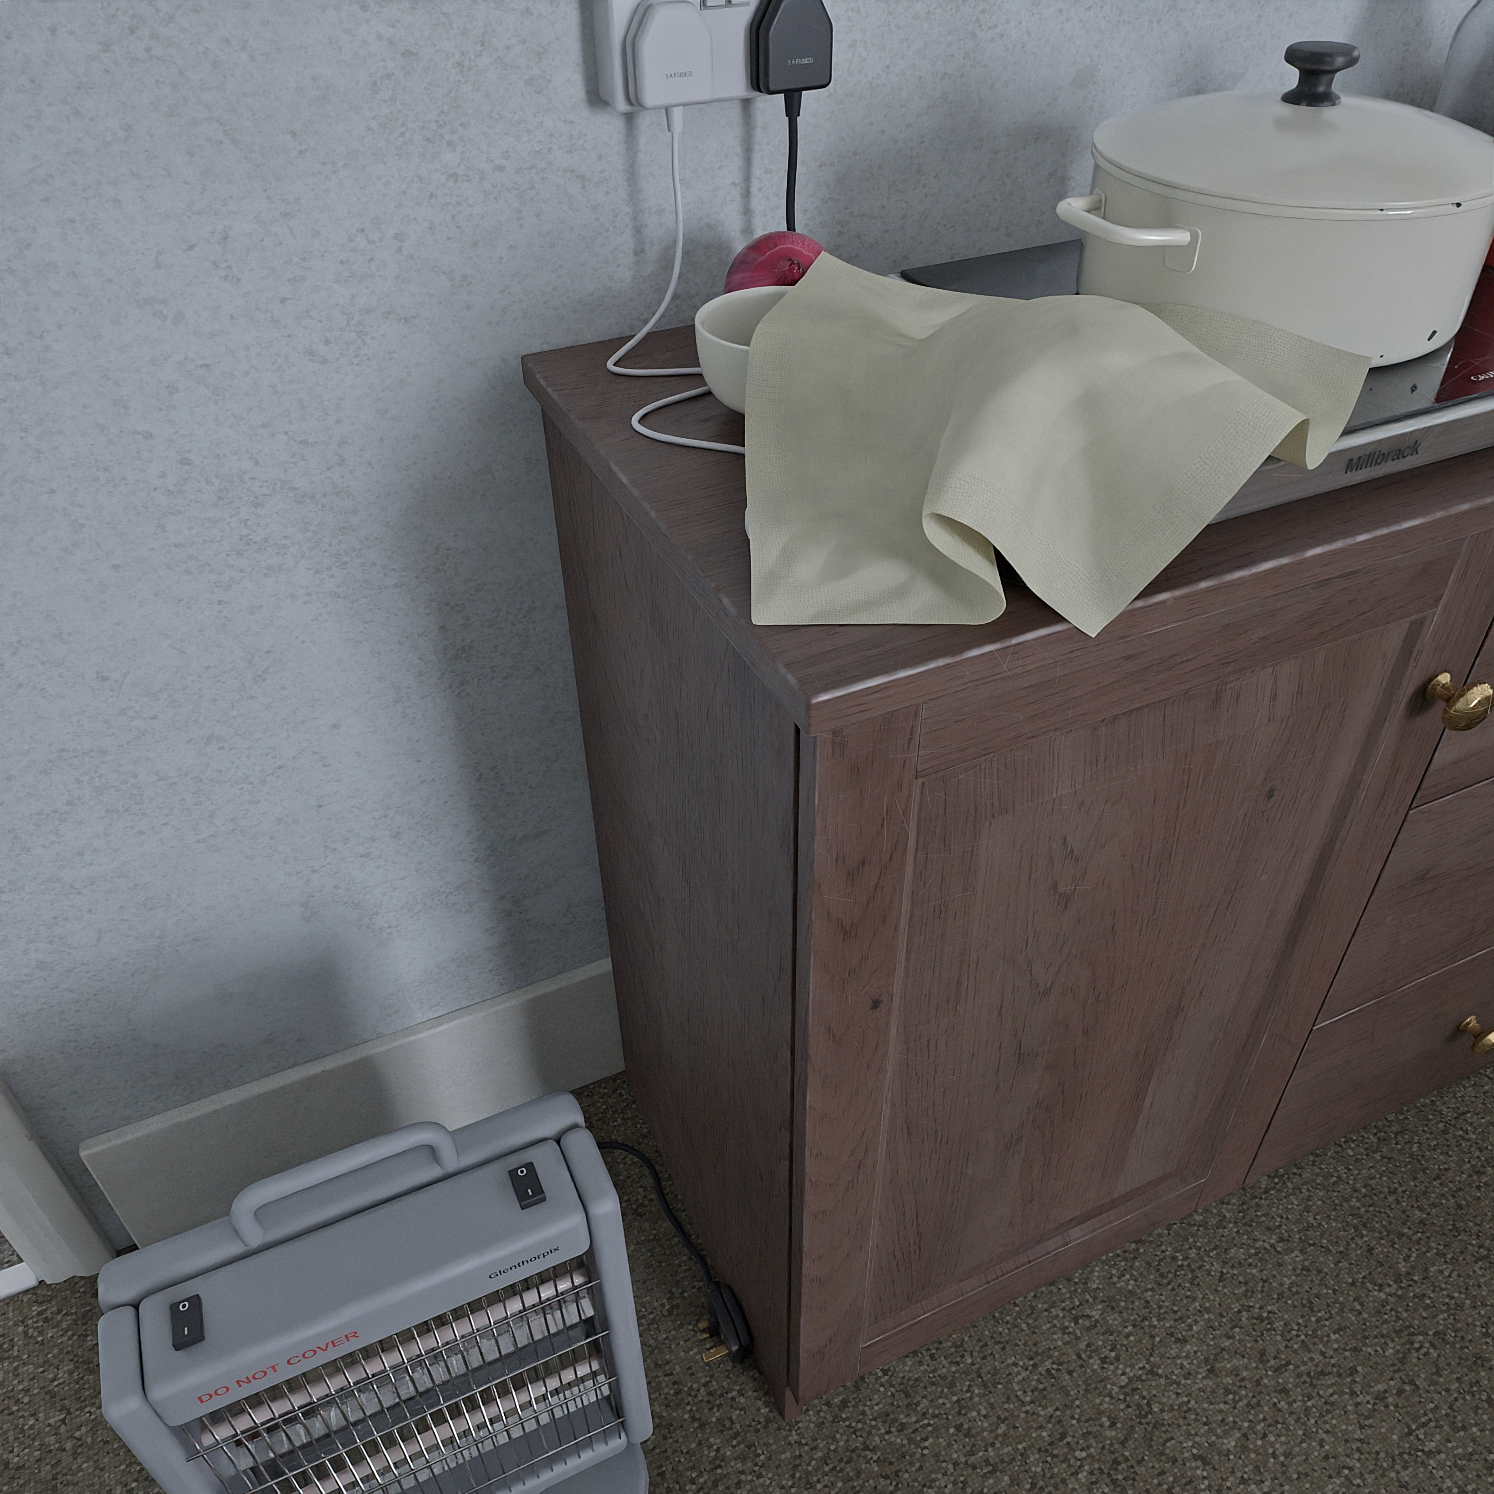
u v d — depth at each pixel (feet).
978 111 2.880
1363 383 2.146
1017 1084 2.726
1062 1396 3.503
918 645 1.797
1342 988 3.175
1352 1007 3.278
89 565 2.622
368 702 3.109
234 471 2.637
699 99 2.421
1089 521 1.785
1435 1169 4.036
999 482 1.657
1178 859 2.456
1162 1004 2.799
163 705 2.879
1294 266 2.063
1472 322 2.357
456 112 2.416
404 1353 2.650
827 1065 2.340
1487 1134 4.133
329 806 3.243
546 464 2.936
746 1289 3.426
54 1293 3.776
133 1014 3.367
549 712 3.370
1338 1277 3.760
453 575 3.003
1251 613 2.080
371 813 3.314
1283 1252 3.824
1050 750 2.104
